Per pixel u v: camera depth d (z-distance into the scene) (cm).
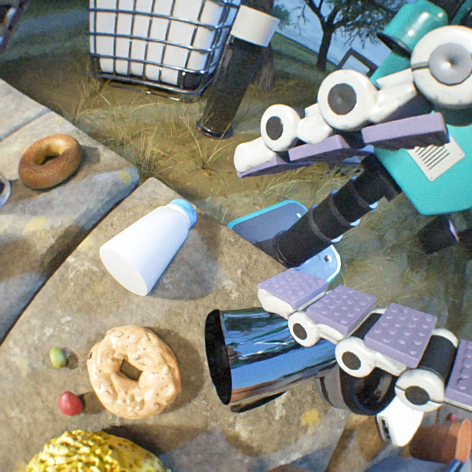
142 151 119.7
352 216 58.6
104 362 14.9
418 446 19.6
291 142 5.4
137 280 16.9
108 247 15.7
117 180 25.8
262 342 14.5
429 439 18.6
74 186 23.0
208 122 137.7
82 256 20.2
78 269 19.5
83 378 15.1
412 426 19.4
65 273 18.7
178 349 19.9
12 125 22.3
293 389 21.5
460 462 9.3
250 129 168.4
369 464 18.3
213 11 88.4
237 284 25.2
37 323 15.3
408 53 22.6
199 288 23.5
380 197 50.6
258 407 19.5
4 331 14.9
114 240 16.4
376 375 20.9
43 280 19.6
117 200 28.1
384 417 21.2
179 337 20.5
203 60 128.0
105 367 14.8
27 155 18.5
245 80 107.4
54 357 13.7
